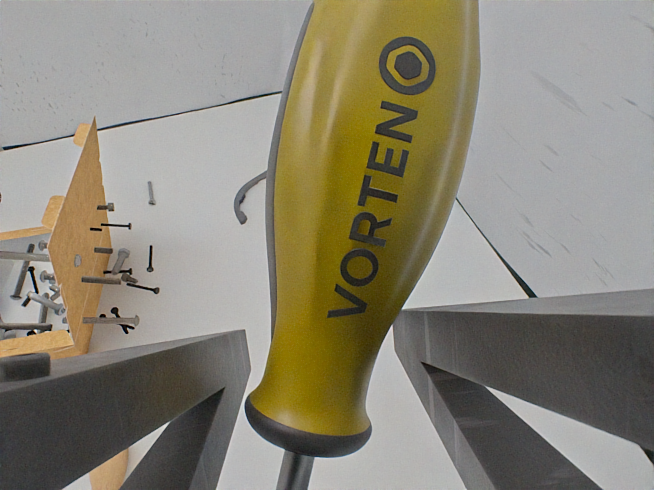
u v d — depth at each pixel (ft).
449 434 0.232
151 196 1.945
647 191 0.995
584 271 1.257
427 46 0.229
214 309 1.557
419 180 0.231
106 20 2.011
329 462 1.203
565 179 1.225
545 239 1.385
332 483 1.169
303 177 0.237
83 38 2.046
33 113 2.208
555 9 1.092
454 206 1.827
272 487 1.171
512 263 1.592
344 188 0.226
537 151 1.292
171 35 2.129
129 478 0.210
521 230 1.481
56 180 2.096
